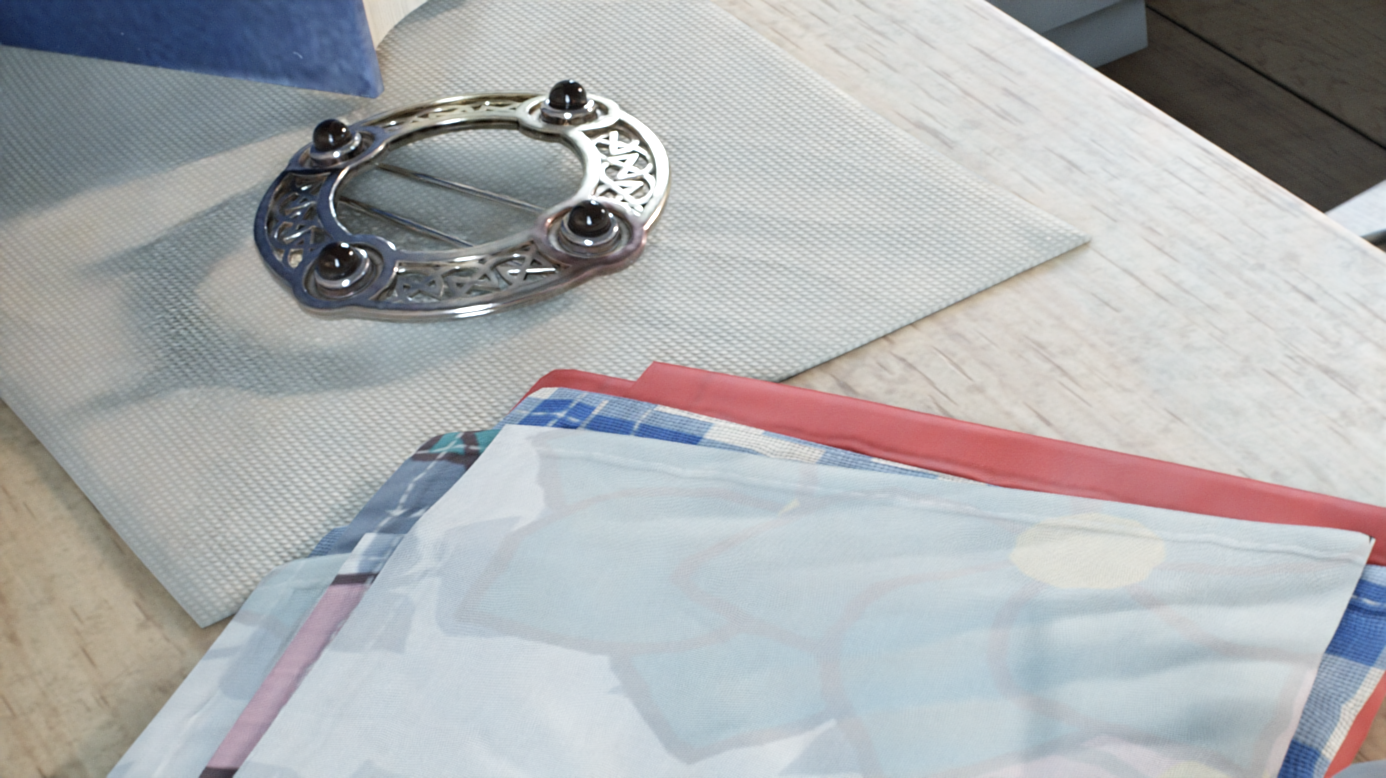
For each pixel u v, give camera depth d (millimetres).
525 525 405
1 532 440
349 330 468
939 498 406
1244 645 367
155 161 517
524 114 497
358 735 376
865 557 393
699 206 483
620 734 370
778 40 523
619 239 469
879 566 391
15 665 415
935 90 503
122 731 402
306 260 472
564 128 492
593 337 458
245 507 436
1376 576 384
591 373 449
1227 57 1920
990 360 442
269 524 432
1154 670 366
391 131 498
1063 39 1904
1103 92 496
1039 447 420
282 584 413
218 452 447
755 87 509
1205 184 471
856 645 378
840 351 447
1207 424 424
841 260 466
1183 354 437
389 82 528
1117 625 373
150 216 503
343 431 447
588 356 454
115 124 529
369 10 526
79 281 489
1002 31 516
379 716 378
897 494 407
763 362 447
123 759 386
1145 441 423
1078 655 370
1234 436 421
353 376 458
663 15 533
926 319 452
